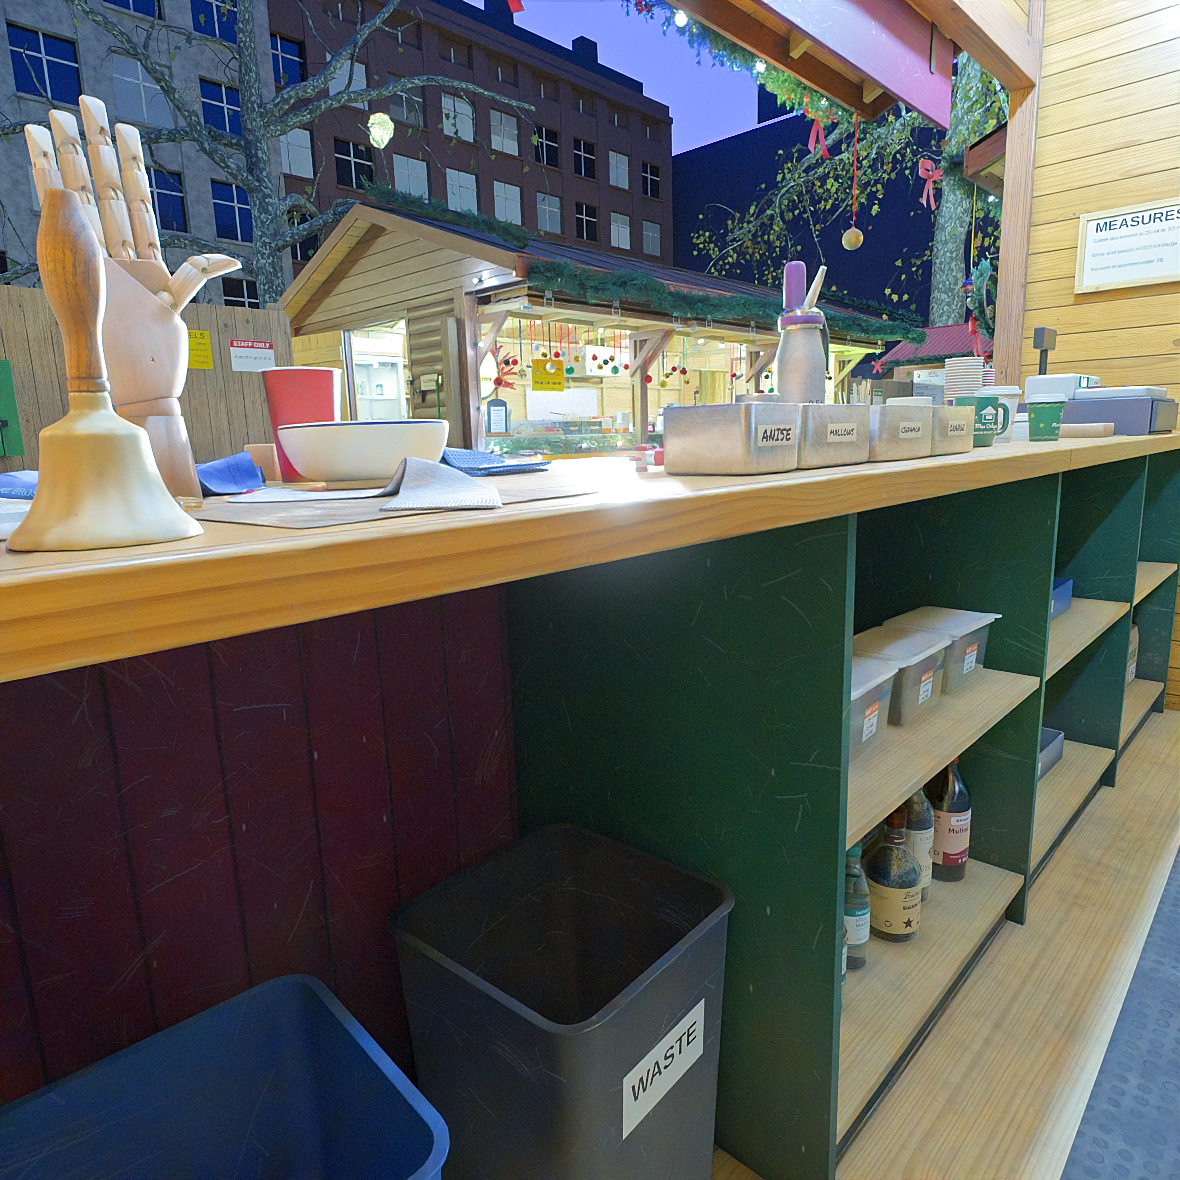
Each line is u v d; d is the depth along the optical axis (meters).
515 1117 0.815
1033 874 1.748
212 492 0.703
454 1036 0.862
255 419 4.787
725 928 0.935
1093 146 2.635
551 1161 0.788
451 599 1.173
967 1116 1.154
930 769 1.114
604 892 1.090
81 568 0.306
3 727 0.789
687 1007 0.887
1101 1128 1.124
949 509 1.558
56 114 0.557
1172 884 1.710
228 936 0.981
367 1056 0.718
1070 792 1.917
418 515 0.469
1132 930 1.563
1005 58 2.490
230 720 0.953
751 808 0.983
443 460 0.995
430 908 0.966
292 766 1.018
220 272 0.637
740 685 0.965
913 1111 1.166
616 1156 0.814
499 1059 0.812
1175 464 2.575
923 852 1.457
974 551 1.538
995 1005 1.373
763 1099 1.045
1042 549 1.456
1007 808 1.573
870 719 1.149
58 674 0.818
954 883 1.551
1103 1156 1.082
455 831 1.227
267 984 0.812
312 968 1.071
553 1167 0.789
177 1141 0.759
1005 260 2.840
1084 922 1.593
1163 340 2.589
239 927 0.990
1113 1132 1.118
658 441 7.405
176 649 0.900
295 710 1.013
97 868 0.865
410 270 6.019
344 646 1.053
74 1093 0.697
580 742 1.183
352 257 6.528
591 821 1.194
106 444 0.364
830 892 0.923
